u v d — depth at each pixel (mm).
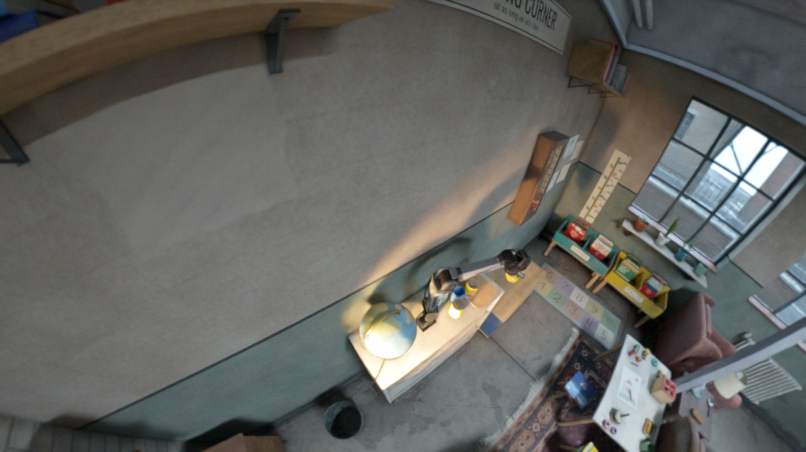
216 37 211
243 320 582
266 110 348
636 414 934
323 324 883
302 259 620
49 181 123
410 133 609
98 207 201
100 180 190
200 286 430
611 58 799
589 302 2260
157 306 360
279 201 476
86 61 79
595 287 2433
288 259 585
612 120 1790
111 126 173
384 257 884
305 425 1293
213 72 248
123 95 168
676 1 794
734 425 828
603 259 2337
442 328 1138
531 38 640
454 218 1065
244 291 534
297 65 333
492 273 2027
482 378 1687
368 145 549
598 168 2132
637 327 1962
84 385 236
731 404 723
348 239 700
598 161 2101
